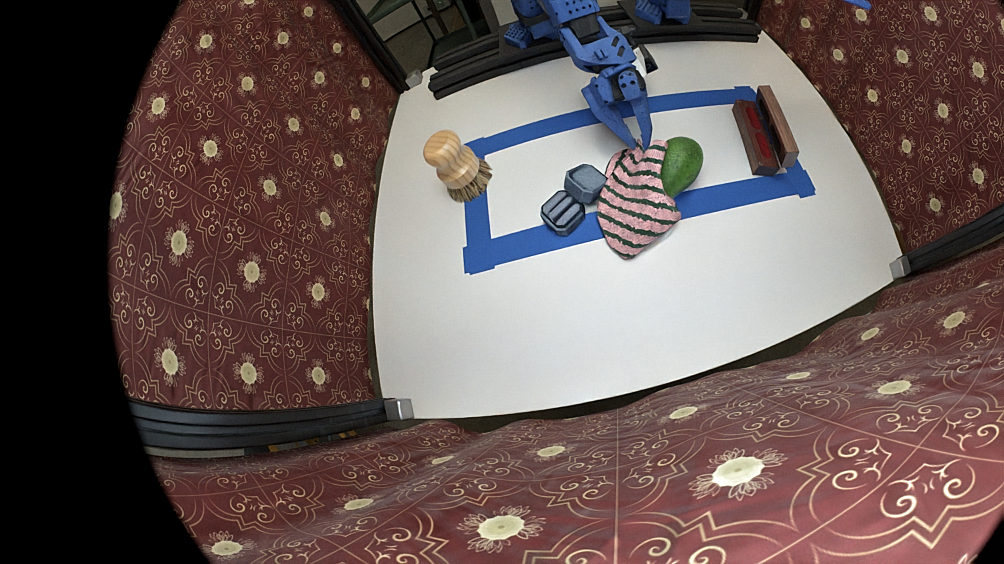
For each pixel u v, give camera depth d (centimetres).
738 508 5.9
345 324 28.0
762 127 32.2
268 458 8.3
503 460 16.2
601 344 29.3
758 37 39.7
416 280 33.3
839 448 6.1
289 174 20.3
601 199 31.2
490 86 42.0
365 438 21.8
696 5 40.6
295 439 12.1
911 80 15.8
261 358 13.4
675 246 31.4
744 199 32.1
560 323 30.3
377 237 36.0
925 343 9.2
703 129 35.5
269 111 14.9
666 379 27.7
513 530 7.9
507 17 85.4
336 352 25.2
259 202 15.2
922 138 18.1
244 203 12.9
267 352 14.5
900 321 14.2
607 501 9.5
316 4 16.3
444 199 36.2
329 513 6.2
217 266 9.3
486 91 41.7
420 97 44.2
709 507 6.7
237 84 8.3
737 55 40.1
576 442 19.1
